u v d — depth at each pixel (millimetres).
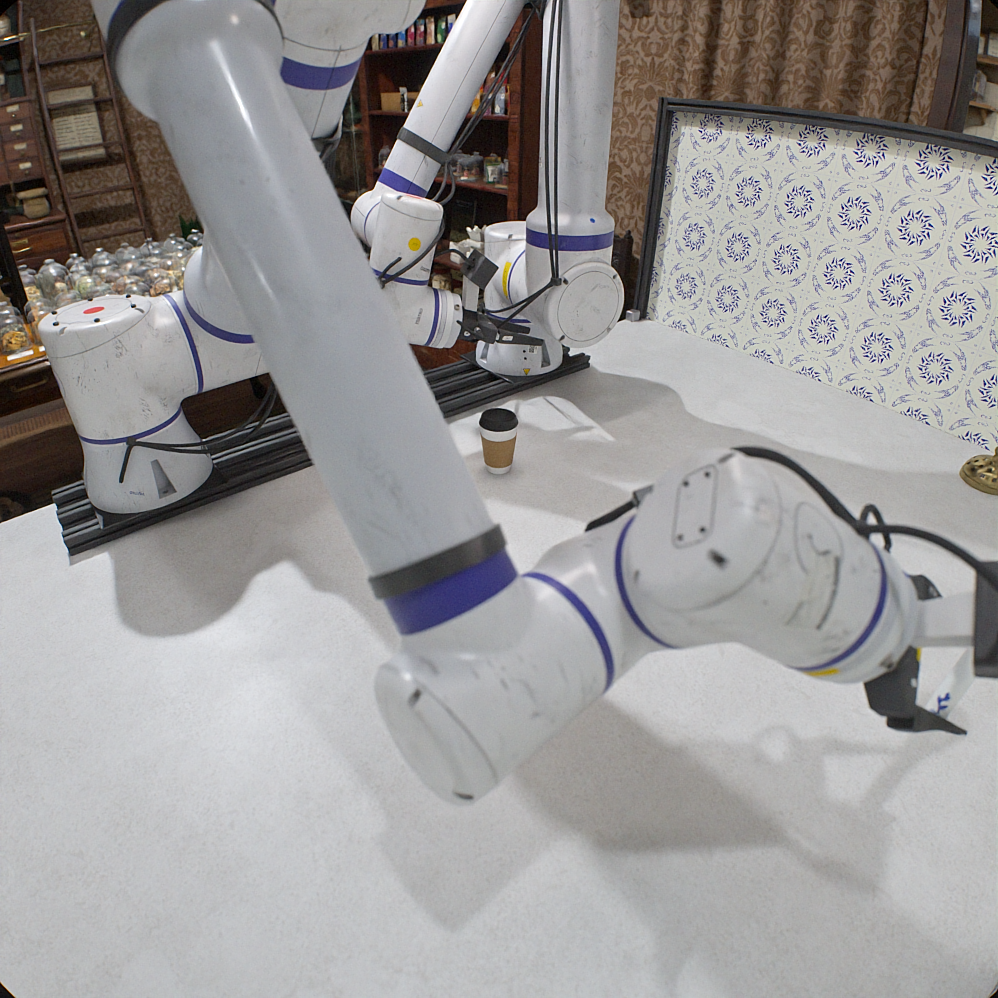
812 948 452
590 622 376
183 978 426
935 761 591
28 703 632
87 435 820
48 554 845
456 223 3153
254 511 941
